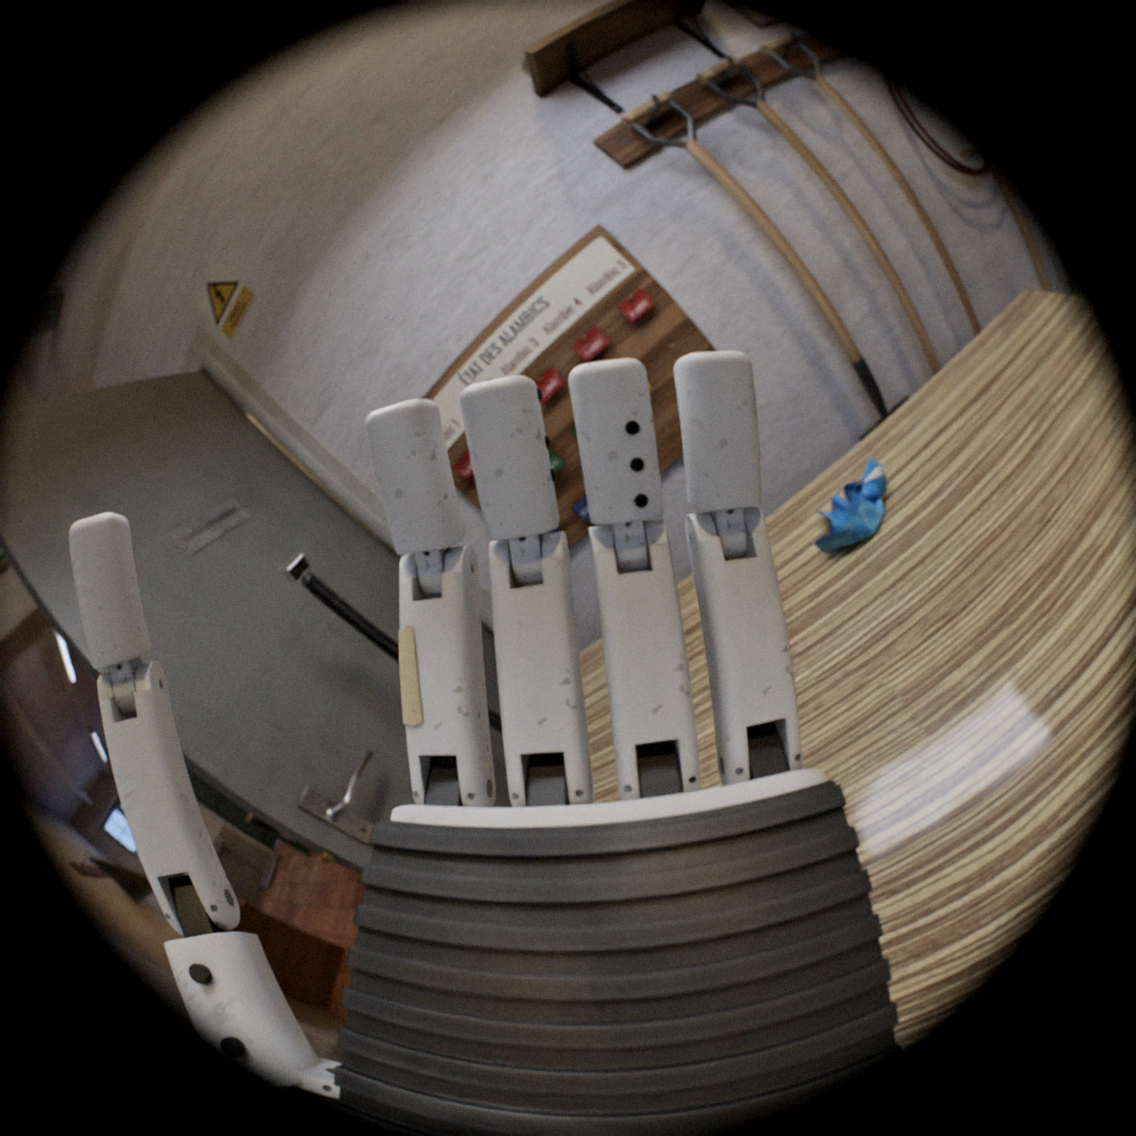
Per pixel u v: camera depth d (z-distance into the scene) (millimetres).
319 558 883
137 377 832
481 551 1141
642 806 55
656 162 608
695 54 407
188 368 839
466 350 853
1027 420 315
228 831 4077
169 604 485
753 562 72
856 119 391
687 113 480
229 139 459
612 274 752
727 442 68
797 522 642
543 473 73
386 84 463
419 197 664
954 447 428
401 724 767
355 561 987
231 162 511
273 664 611
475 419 68
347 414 949
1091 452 203
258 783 449
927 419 503
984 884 140
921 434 501
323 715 633
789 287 735
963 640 298
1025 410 322
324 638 752
